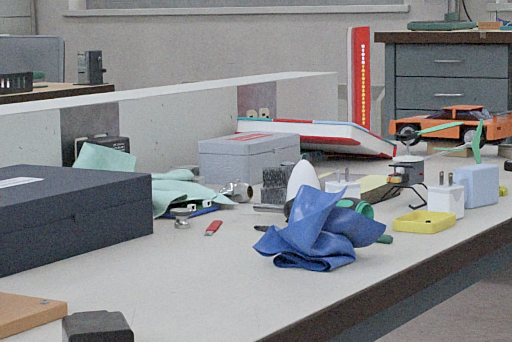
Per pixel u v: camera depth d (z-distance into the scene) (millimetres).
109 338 801
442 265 1164
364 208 1267
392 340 3515
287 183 1409
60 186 1186
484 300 3964
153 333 887
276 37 5191
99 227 1195
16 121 1422
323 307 956
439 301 1268
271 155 1637
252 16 5241
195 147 1754
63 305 935
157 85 5562
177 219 1301
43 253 1124
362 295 1012
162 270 1097
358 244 1137
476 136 1610
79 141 1511
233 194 1456
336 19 5025
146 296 1000
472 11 4705
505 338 3516
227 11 5280
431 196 1327
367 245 1145
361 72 1889
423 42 4079
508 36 3918
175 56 5487
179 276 1072
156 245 1212
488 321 3705
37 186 1189
